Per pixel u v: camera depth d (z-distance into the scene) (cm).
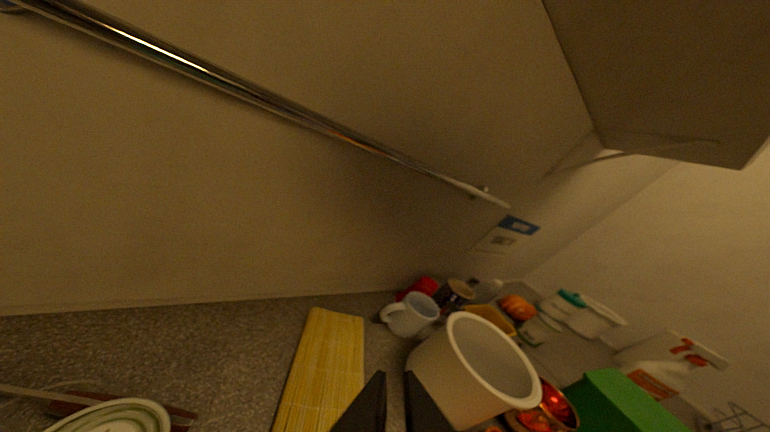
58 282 25.3
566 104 39.1
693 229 82.5
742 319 70.2
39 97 16.1
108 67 16.4
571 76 35.1
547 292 110.0
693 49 23.2
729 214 77.7
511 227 66.0
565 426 32.4
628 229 95.3
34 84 15.6
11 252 21.7
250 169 25.3
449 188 42.1
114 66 16.5
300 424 25.9
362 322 44.1
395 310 47.0
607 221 101.1
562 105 38.9
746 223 74.7
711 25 20.5
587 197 74.9
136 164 20.9
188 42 17.1
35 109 16.4
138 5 15.1
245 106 21.2
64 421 17.5
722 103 27.9
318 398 29.2
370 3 19.8
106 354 24.9
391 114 27.5
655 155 47.7
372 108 26.1
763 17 18.3
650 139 42.2
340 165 29.5
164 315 31.0
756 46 20.5
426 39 23.5
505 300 77.9
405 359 41.3
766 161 75.4
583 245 105.0
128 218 23.7
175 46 12.8
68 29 14.7
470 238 60.4
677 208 86.9
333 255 41.8
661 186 91.8
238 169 24.8
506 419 37.0
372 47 22.0
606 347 85.3
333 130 19.3
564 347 71.2
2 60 14.5
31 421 19.1
